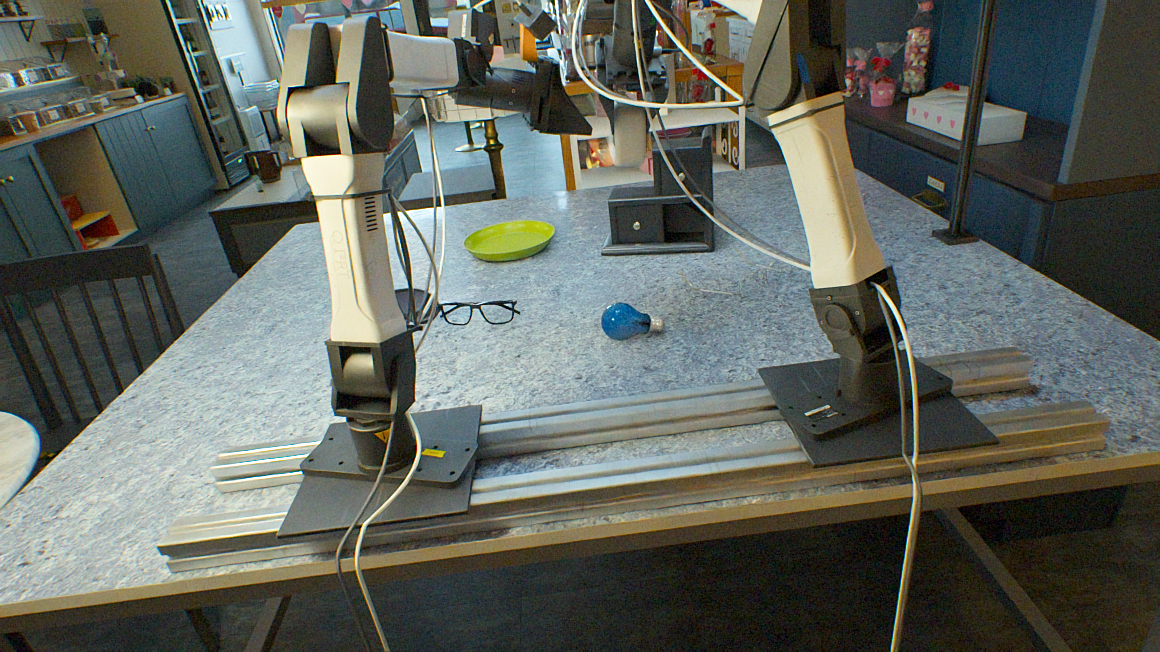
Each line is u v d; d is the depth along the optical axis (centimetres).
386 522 67.9
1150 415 76.6
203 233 483.8
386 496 71.2
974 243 124.9
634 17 81.7
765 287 117.6
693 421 82.3
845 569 160.1
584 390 94.1
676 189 131.9
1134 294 132.7
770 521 73.4
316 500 71.8
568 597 161.5
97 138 443.4
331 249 67.2
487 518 70.8
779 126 69.7
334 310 69.2
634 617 154.4
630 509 71.4
